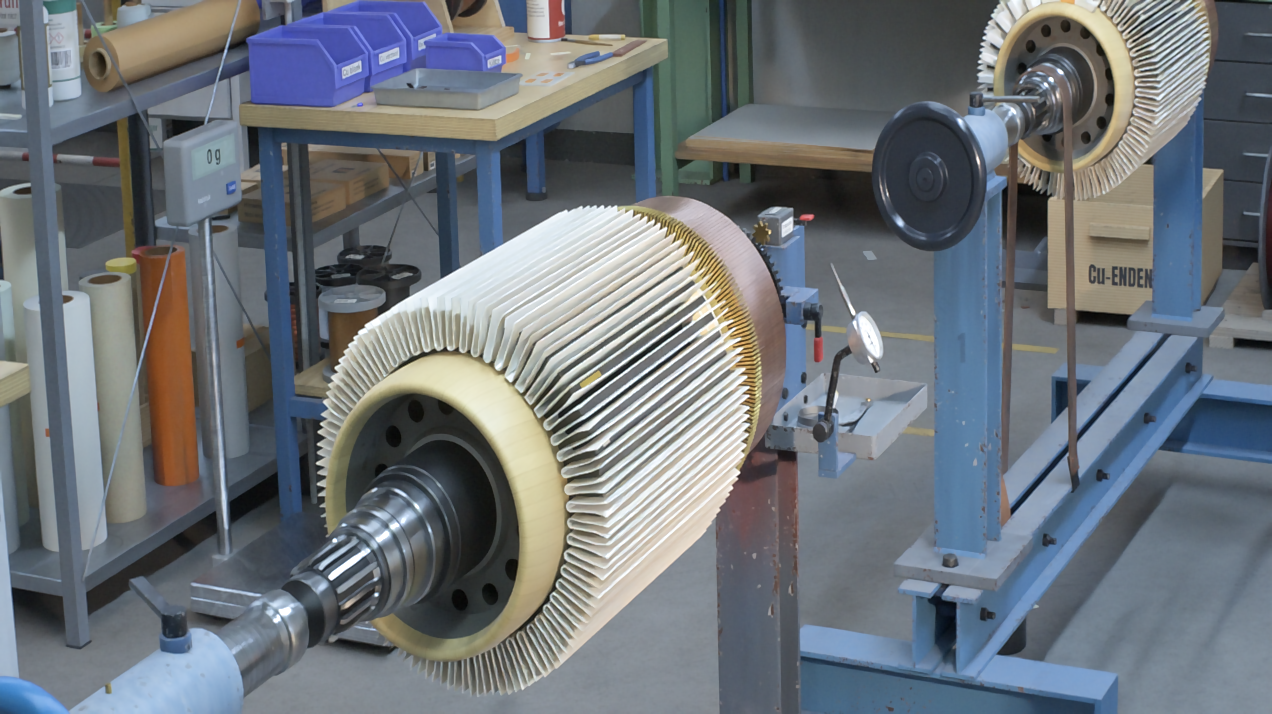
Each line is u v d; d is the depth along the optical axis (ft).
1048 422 21.062
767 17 29.458
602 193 29.338
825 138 27.184
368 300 18.955
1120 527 18.735
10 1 26.975
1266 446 19.080
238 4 18.682
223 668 7.730
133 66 17.918
